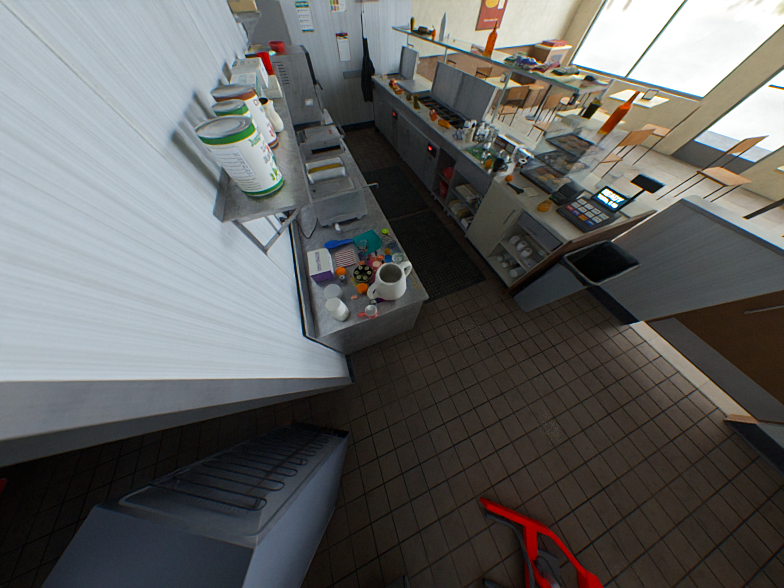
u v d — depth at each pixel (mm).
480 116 2270
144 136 403
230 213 584
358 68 3538
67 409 196
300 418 1511
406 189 3102
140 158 378
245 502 552
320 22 2964
